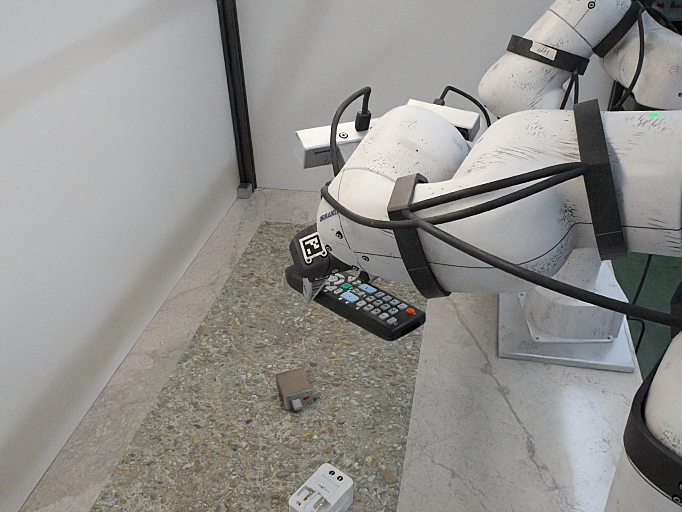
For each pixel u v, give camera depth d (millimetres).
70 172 810
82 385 883
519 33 1151
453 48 1193
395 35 1203
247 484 791
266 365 971
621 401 886
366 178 394
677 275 2321
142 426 876
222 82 1280
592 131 325
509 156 341
